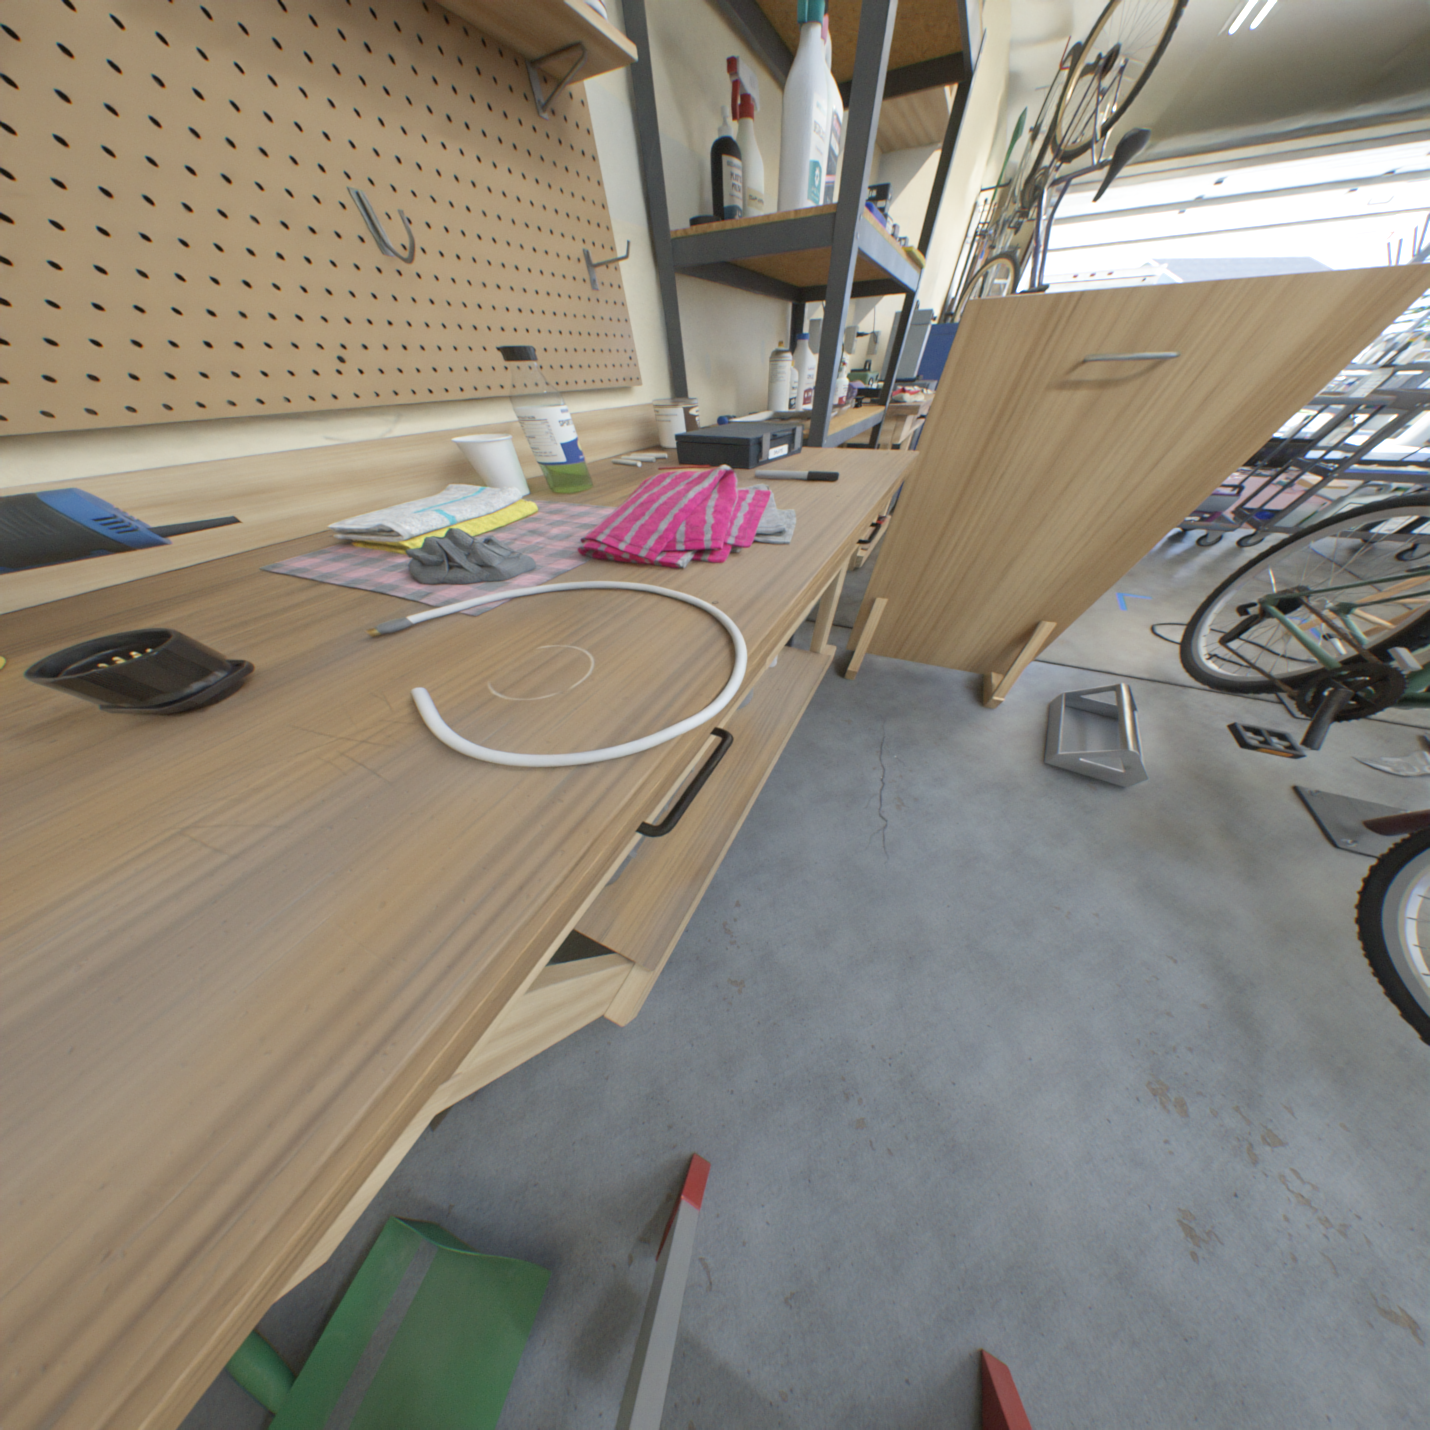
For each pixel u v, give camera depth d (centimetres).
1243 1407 42.1
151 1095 10.1
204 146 32.0
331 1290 49.2
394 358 47.0
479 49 43.4
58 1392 7.2
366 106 38.2
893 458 73.2
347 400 44.9
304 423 44.2
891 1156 56.1
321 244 39.1
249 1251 8.3
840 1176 54.9
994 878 85.6
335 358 42.8
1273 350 59.7
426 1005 11.4
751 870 88.5
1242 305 57.4
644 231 71.7
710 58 70.0
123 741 20.4
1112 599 180.6
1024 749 113.4
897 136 131.7
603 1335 46.3
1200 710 123.5
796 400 129.0
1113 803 98.9
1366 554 210.6
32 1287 8.0
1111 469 78.0
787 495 54.7
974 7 70.9
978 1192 53.5
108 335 31.5
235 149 33.2
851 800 101.9
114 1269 8.1
